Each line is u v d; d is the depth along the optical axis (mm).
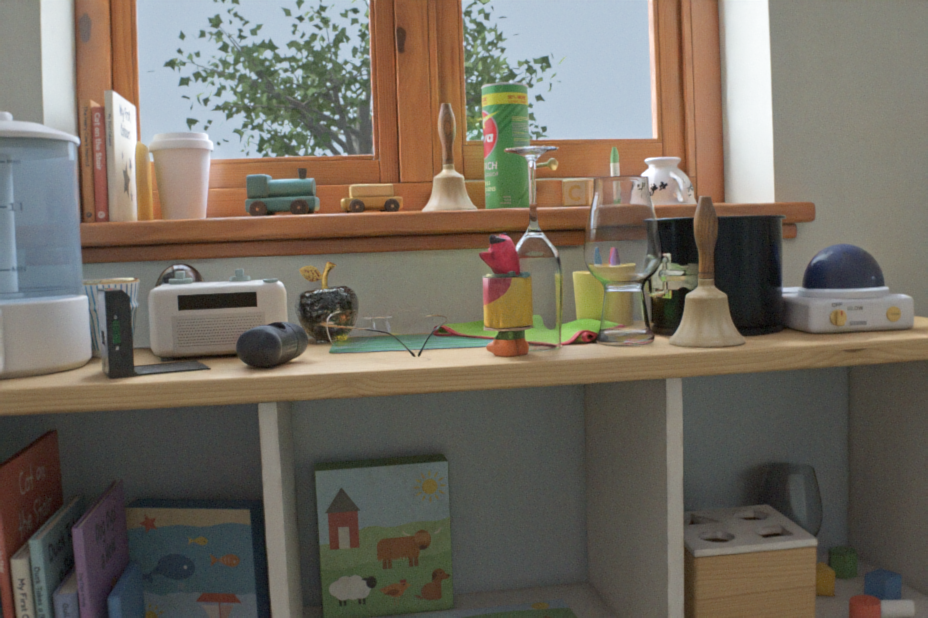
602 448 1197
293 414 1213
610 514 1173
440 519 1198
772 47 1329
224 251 1204
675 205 1283
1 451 1153
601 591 1225
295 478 1218
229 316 1013
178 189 1274
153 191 1361
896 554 1233
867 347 975
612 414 1148
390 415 1234
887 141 1368
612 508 1163
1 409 833
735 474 1321
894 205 1376
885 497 1258
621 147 1494
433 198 1354
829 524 1352
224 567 1110
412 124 1418
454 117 1361
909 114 1372
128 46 1357
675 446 965
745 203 1302
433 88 1421
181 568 1116
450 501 1254
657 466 994
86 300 986
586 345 1032
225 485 1203
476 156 1456
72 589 927
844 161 1358
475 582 1266
